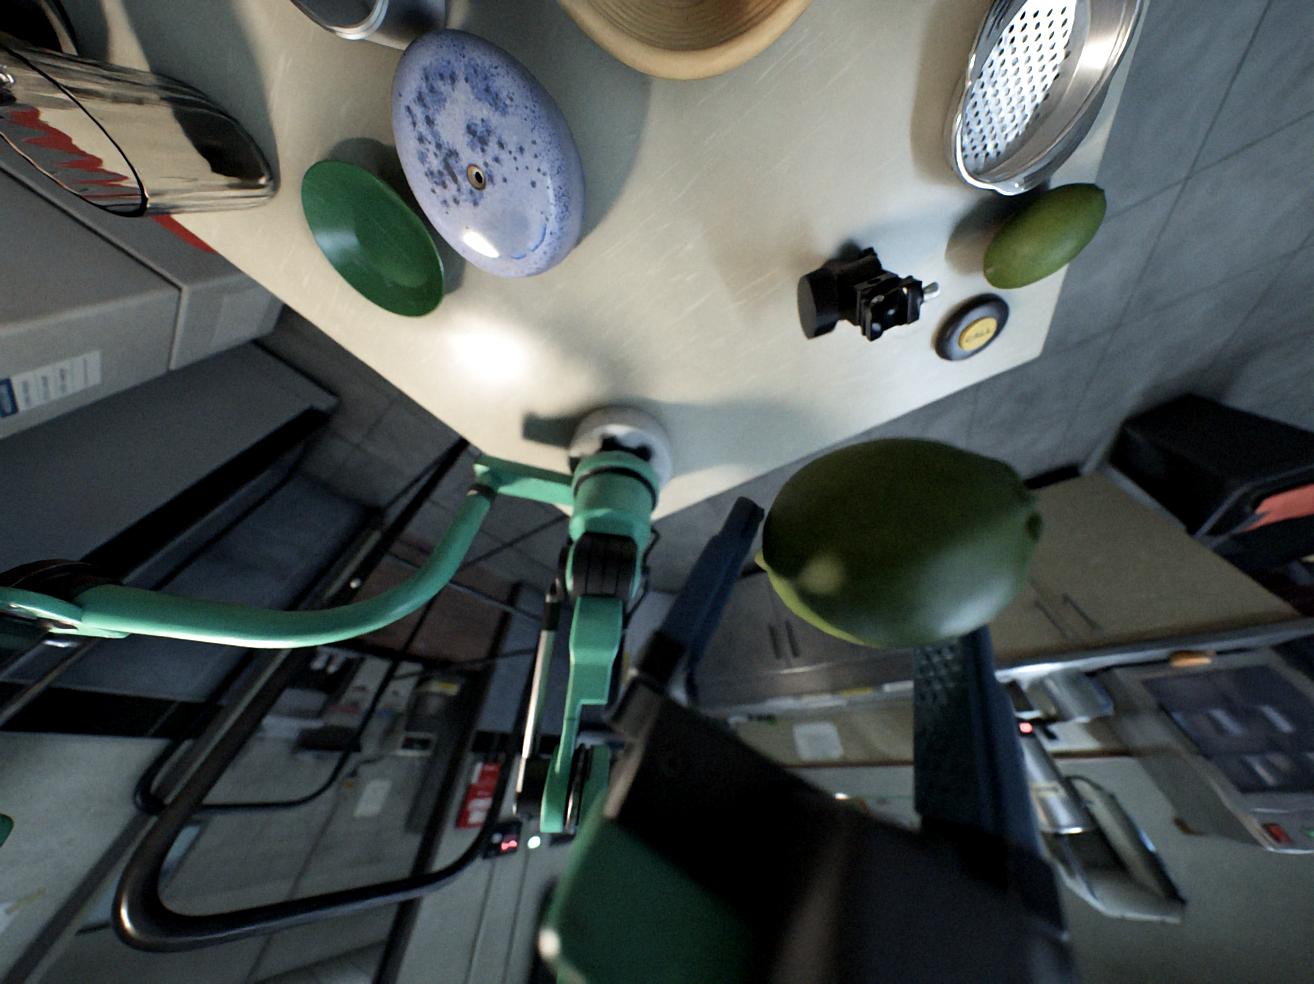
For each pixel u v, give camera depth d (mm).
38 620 153
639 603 307
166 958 2117
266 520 1254
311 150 213
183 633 177
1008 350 329
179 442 741
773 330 316
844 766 1631
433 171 173
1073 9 169
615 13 138
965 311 291
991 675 75
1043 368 1043
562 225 201
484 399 373
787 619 1701
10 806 696
